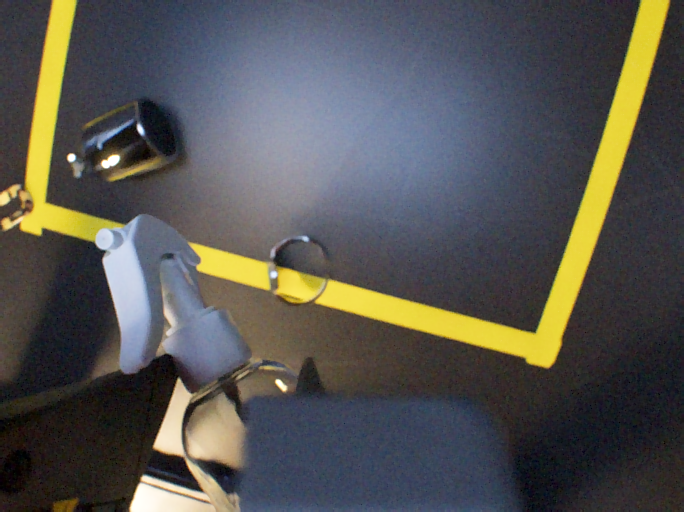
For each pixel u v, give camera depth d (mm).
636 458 420
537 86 355
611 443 418
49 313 434
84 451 93
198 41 368
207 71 373
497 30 348
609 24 340
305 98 372
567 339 399
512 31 348
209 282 413
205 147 387
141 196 400
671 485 424
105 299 425
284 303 412
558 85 354
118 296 127
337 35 359
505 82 357
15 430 72
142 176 396
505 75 355
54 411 83
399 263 396
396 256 394
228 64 370
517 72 354
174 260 161
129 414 114
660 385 401
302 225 395
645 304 386
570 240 379
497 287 393
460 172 375
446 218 384
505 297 395
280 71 368
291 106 374
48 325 437
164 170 394
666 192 364
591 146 362
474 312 400
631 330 392
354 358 418
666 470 420
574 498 434
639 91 349
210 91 376
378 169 380
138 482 119
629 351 397
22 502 73
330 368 422
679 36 336
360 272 400
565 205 374
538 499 437
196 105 379
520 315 397
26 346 444
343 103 370
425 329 407
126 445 112
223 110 379
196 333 141
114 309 426
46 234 416
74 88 384
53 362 446
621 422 412
